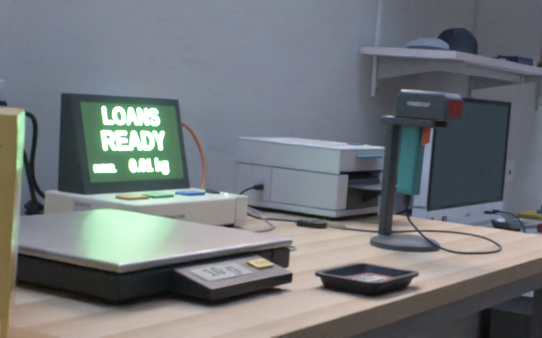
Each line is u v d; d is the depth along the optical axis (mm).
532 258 1542
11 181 773
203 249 1098
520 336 3279
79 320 925
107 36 1722
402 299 1149
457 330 3217
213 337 902
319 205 1803
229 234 1225
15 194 778
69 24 1644
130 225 1235
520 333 3279
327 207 1795
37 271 1028
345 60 2424
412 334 1288
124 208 1406
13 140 770
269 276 1109
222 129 2031
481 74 2710
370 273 1248
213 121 2002
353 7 2429
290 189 1831
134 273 997
